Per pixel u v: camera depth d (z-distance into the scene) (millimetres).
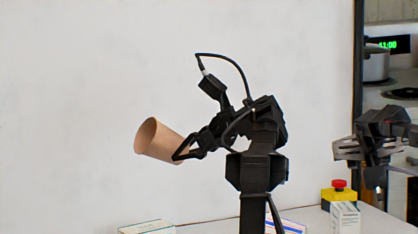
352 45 2869
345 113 2899
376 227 2715
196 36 2669
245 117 2080
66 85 2551
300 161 2867
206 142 2095
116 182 2651
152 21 2617
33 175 2559
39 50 2508
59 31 2519
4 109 2499
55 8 2505
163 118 2678
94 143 2607
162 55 2644
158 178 2703
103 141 2617
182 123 2701
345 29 2851
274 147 1928
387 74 3769
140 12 2600
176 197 2736
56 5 2504
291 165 2856
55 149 2570
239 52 2731
